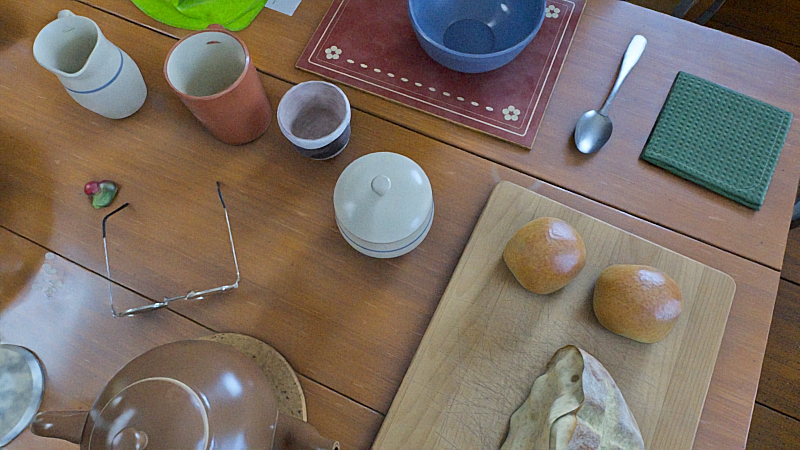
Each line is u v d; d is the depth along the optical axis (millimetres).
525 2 531
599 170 511
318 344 459
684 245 481
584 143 519
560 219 435
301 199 510
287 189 514
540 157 518
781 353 1155
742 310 458
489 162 518
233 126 494
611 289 409
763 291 464
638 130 526
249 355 449
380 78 552
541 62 554
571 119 533
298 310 471
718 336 430
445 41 558
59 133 546
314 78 560
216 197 514
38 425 342
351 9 587
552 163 515
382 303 471
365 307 470
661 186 503
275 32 585
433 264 482
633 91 543
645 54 559
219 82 534
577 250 413
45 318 476
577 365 372
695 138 514
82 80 478
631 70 552
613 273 420
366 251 441
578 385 346
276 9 597
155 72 570
